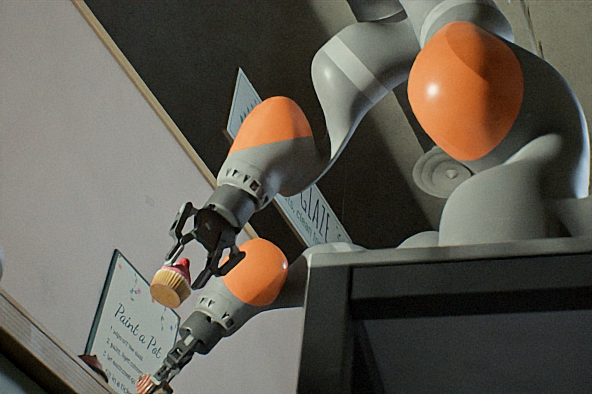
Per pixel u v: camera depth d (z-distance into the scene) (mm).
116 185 2303
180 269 1417
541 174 995
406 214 5140
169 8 4272
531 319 853
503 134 1098
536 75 1112
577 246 778
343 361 751
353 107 1518
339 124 1543
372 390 903
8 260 1863
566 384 928
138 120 2483
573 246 779
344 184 5015
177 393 2318
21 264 1897
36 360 991
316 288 810
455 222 988
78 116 2225
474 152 1120
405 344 906
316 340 771
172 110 4749
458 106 1092
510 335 876
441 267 798
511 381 935
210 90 4619
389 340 903
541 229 918
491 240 917
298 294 1850
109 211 2245
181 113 4757
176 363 1611
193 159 2700
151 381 1609
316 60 1539
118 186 2310
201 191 2715
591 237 782
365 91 1509
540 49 3105
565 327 857
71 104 2210
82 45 2320
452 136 1113
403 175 4914
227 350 2615
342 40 1520
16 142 1982
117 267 2200
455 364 922
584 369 905
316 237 3614
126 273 2228
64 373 1025
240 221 1468
